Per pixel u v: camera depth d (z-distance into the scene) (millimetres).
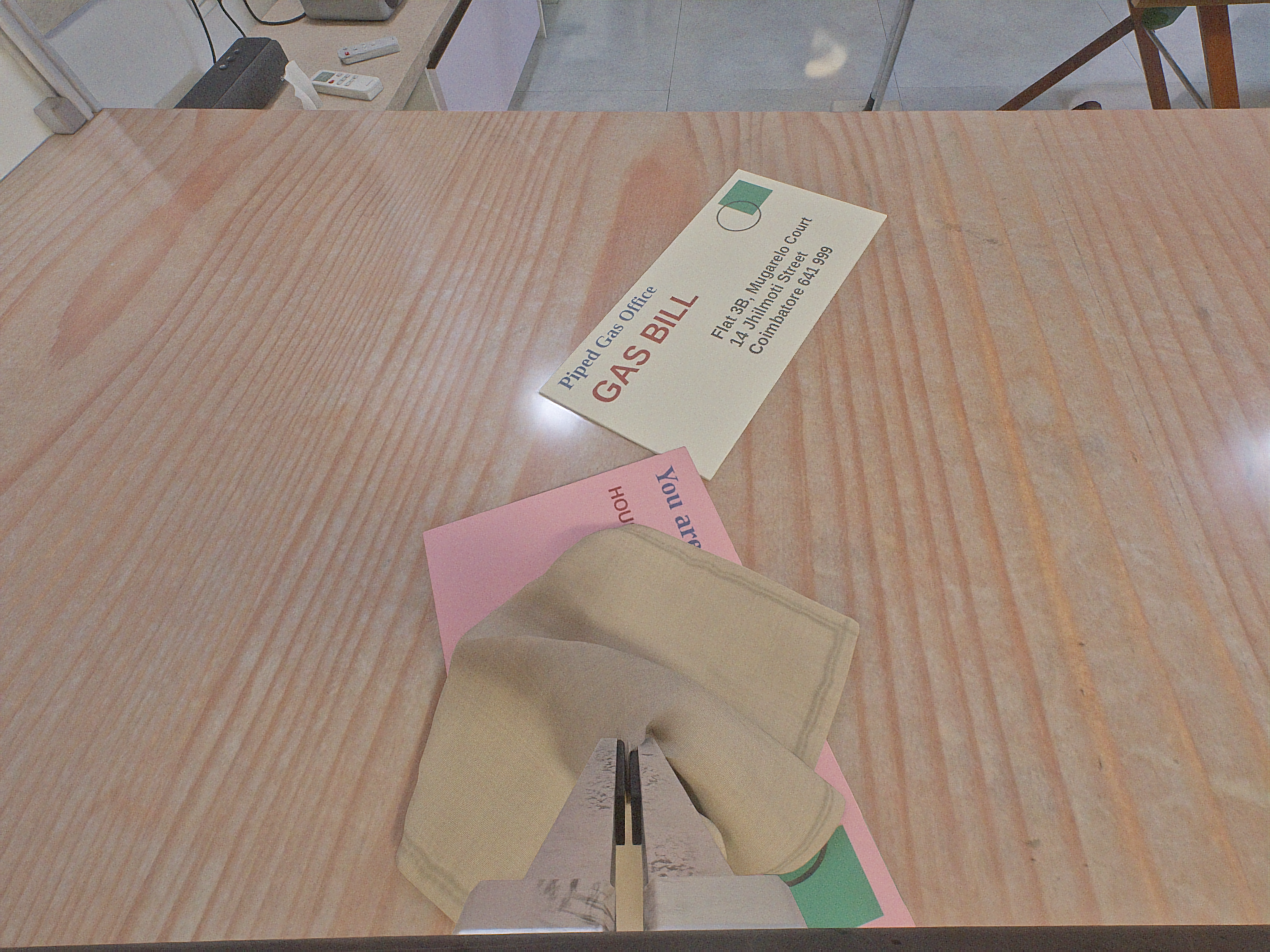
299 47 1200
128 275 347
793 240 323
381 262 339
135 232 368
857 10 2222
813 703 197
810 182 352
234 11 1226
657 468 250
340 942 55
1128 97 1813
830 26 2172
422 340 304
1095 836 178
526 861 180
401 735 205
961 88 1902
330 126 420
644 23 2281
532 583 216
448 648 217
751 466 252
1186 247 303
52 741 212
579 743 164
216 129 428
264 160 402
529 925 64
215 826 194
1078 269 300
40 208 388
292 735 207
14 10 394
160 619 233
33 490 270
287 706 213
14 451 283
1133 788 184
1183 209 318
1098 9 2103
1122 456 244
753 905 66
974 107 1842
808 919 169
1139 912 168
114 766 206
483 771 192
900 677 204
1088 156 347
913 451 251
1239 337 271
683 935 55
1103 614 211
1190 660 202
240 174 395
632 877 176
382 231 354
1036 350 275
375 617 228
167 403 293
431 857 180
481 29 1489
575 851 87
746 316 296
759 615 214
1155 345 272
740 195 346
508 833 184
